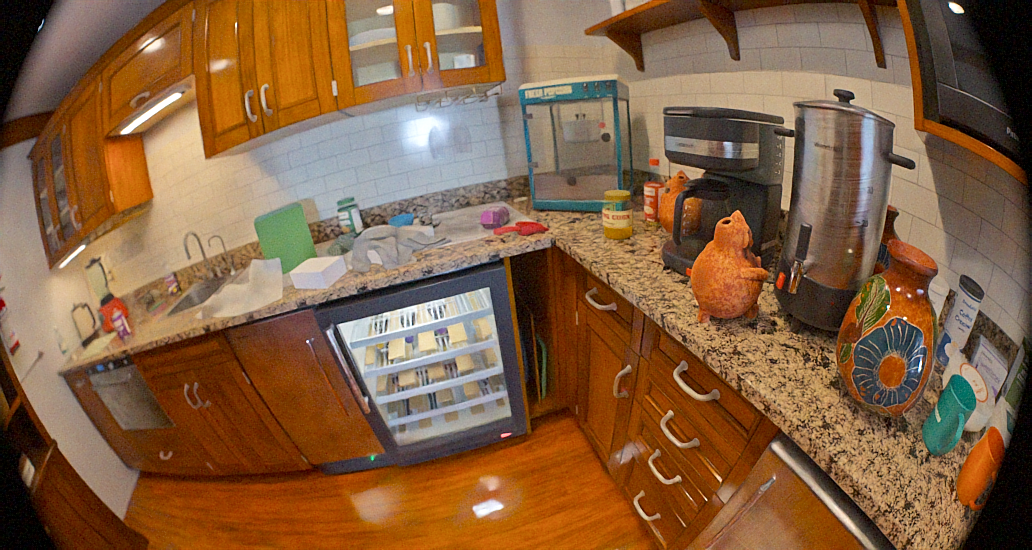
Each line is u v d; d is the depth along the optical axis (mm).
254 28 678
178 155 943
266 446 1028
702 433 537
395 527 991
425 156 1371
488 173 1485
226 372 859
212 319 777
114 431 693
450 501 1105
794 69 541
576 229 1042
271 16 686
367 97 931
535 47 1301
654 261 767
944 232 226
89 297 832
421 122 1306
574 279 1025
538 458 1263
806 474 256
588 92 982
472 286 972
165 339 701
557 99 1043
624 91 1058
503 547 909
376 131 1262
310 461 1111
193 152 976
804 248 336
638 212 1141
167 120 852
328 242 1326
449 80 989
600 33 1092
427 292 937
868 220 272
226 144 810
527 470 1214
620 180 1076
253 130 833
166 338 702
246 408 940
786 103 617
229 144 815
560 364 1269
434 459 1304
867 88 345
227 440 951
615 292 795
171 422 825
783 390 342
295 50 781
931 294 204
